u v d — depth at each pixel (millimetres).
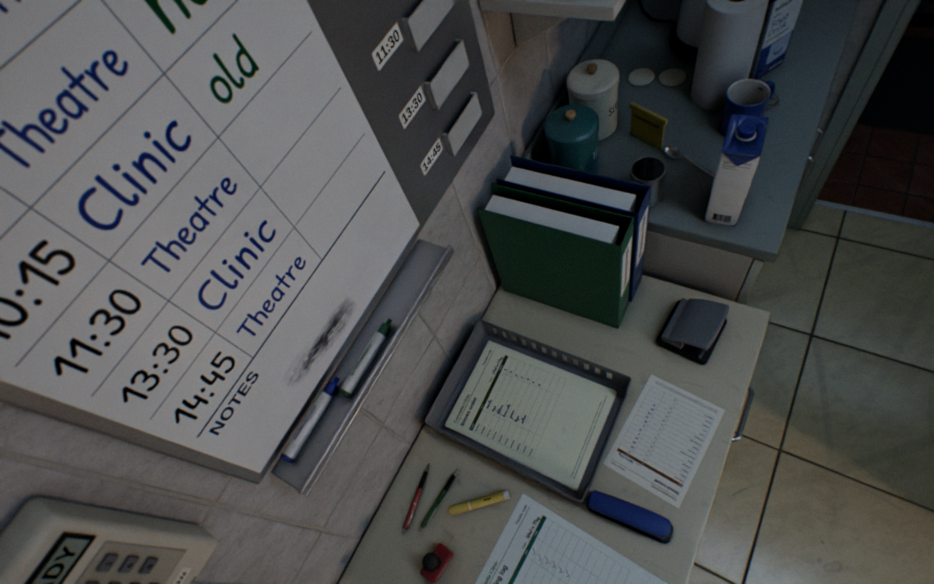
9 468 432
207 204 495
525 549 953
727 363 1030
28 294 390
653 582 880
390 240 776
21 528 433
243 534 720
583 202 930
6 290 377
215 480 642
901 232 1827
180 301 503
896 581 1367
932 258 1758
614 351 1099
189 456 573
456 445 1082
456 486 1040
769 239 968
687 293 1124
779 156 1052
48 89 362
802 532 1468
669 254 1107
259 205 548
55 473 467
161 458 561
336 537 952
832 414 1597
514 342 1148
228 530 691
